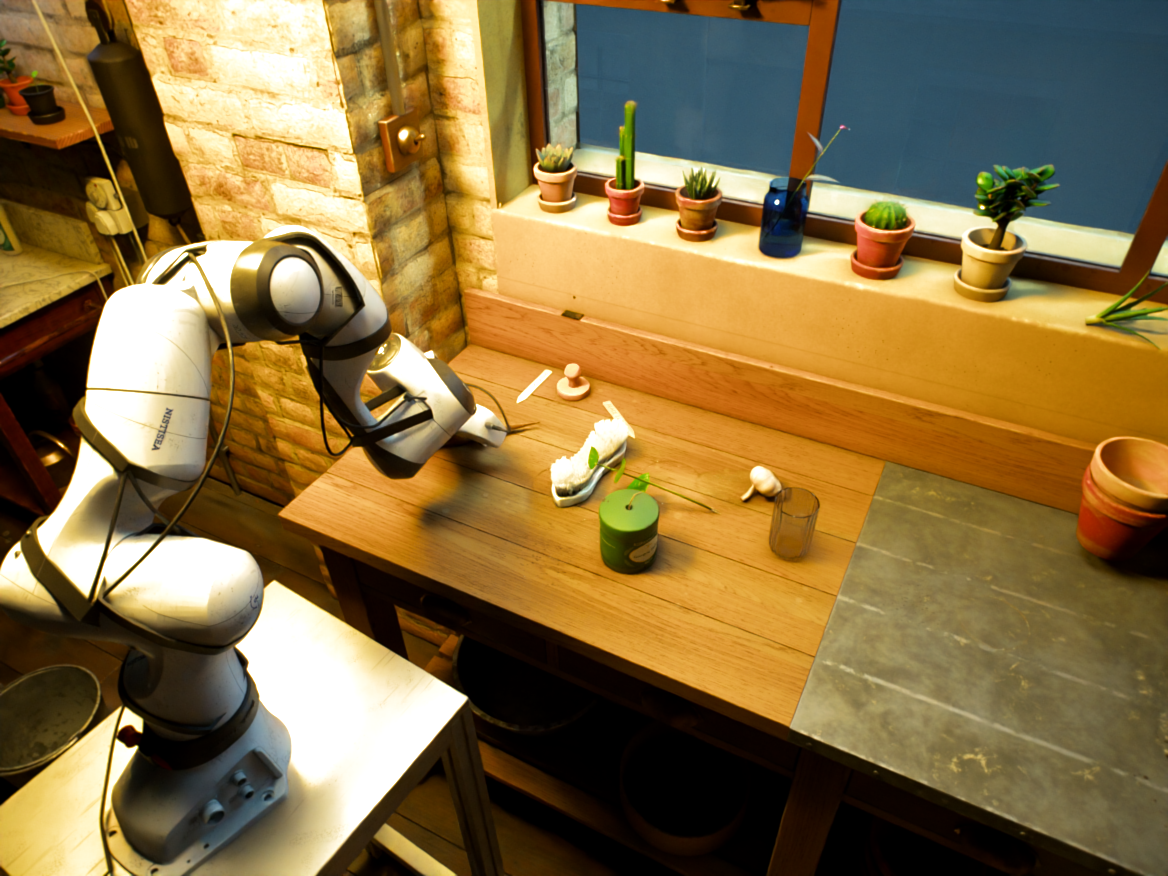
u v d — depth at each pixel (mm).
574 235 1483
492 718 1665
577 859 1777
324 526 1337
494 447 1407
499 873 1422
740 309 1412
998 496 1360
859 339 1341
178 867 924
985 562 1250
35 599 771
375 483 1415
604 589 1224
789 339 1402
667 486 1395
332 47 1228
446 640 1974
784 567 1250
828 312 1338
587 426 1526
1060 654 1120
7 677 2166
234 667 915
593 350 1599
